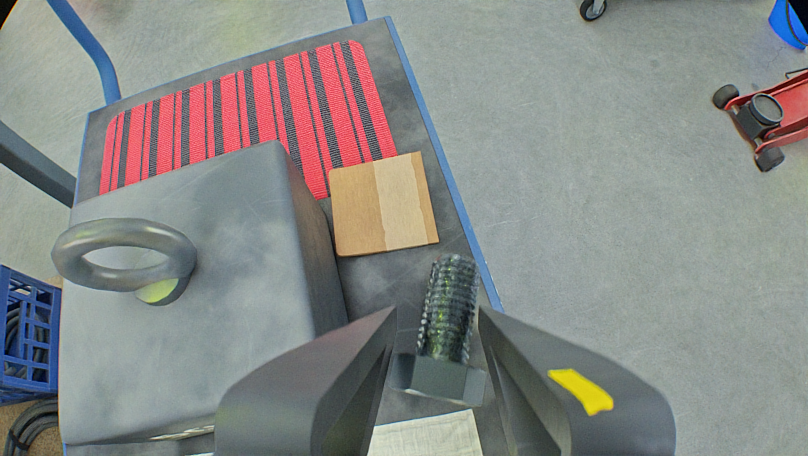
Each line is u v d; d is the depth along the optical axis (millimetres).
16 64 1720
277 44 1477
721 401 860
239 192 311
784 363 870
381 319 124
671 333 937
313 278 307
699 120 1171
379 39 581
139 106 575
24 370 778
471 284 139
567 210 1093
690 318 945
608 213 1078
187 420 253
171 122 553
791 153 1096
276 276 280
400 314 416
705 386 879
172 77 1473
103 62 589
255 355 259
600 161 1144
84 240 207
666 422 63
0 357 647
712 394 869
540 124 1215
